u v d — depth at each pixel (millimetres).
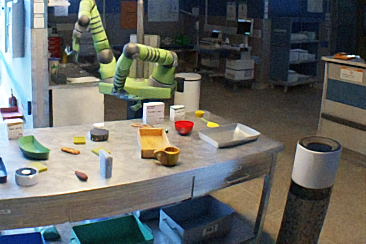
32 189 1348
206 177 1591
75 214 1382
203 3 8589
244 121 4815
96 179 1458
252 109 5383
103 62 2607
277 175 3076
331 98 3416
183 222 2031
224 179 1633
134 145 1849
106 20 8743
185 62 9429
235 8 7439
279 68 6406
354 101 3109
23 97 3450
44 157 1649
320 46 6533
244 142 1805
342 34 8737
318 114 4859
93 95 3390
